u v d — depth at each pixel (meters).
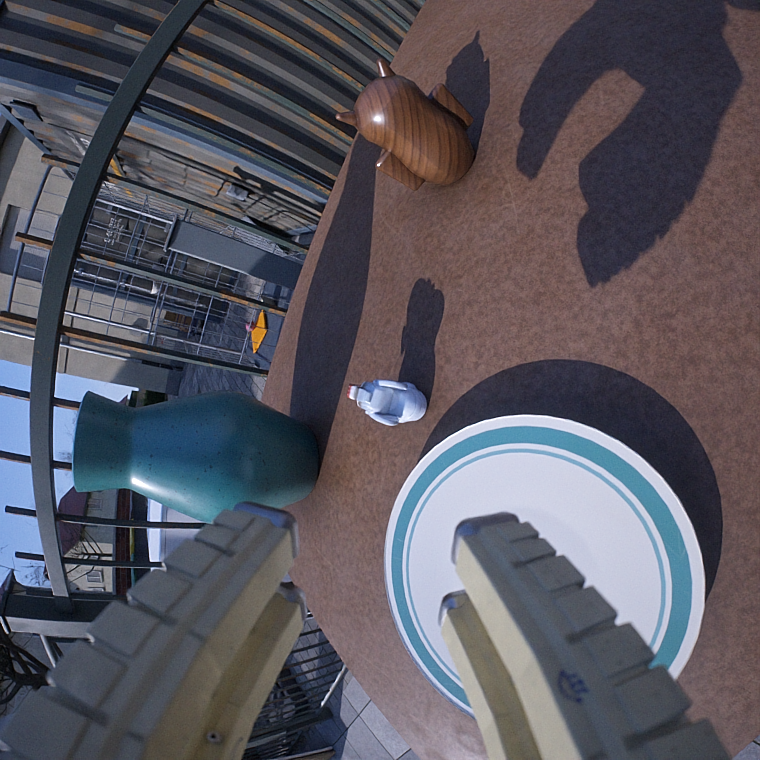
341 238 0.373
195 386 4.994
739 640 0.058
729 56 0.076
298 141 1.341
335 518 0.279
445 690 0.142
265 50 1.061
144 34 0.238
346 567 0.255
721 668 0.058
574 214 0.164
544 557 0.063
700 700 0.058
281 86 1.195
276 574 0.067
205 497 0.224
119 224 2.970
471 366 0.204
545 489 0.146
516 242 0.193
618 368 0.136
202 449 0.226
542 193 0.182
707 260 0.105
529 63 0.199
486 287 0.206
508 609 0.051
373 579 0.228
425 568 0.187
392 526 0.207
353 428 0.284
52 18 0.451
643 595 0.094
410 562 0.193
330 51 1.233
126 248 3.131
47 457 0.328
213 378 3.946
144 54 0.251
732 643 0.060
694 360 0.108
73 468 0.168
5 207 3.368
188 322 5.059
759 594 0.060
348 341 0.316
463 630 0.072
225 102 1.085
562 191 0.171
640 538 0.104
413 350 0.247
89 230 2.764
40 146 1.213
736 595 0.068
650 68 0.120
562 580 0.055
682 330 0.114
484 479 0.172
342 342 0.324
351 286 0.332
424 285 0.251
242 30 0.968
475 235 0.220
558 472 0.141
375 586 0.225
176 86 0.924
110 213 2.862
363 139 0.397
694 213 0.110
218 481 0.226
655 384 0.121
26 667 1.950
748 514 0.076
